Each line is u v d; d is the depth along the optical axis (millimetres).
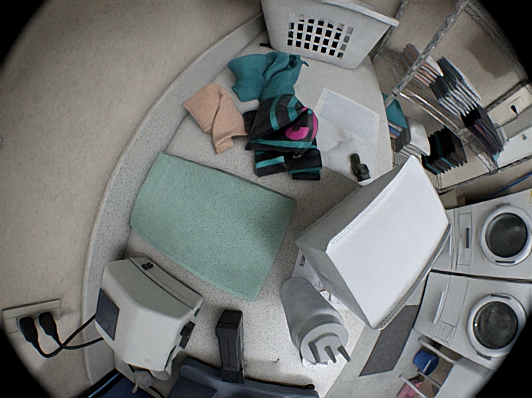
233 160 319
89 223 179
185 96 323
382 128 342
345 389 665
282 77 300
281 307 239
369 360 753
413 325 800
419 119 645
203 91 273
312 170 301
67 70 65
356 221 132
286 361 203
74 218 146
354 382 685
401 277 115
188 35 234
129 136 231
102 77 124
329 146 324
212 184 284
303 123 248
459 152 407
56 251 108
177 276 256
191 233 260
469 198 860
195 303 206
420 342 684
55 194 107
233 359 166
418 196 139
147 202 277
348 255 126
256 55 319
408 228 129
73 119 108
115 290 132
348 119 347
